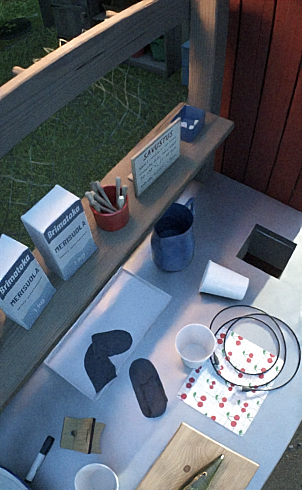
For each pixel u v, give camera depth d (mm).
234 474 696
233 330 910
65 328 640
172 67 2963
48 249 595
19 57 3430
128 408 817
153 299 966
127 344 898
